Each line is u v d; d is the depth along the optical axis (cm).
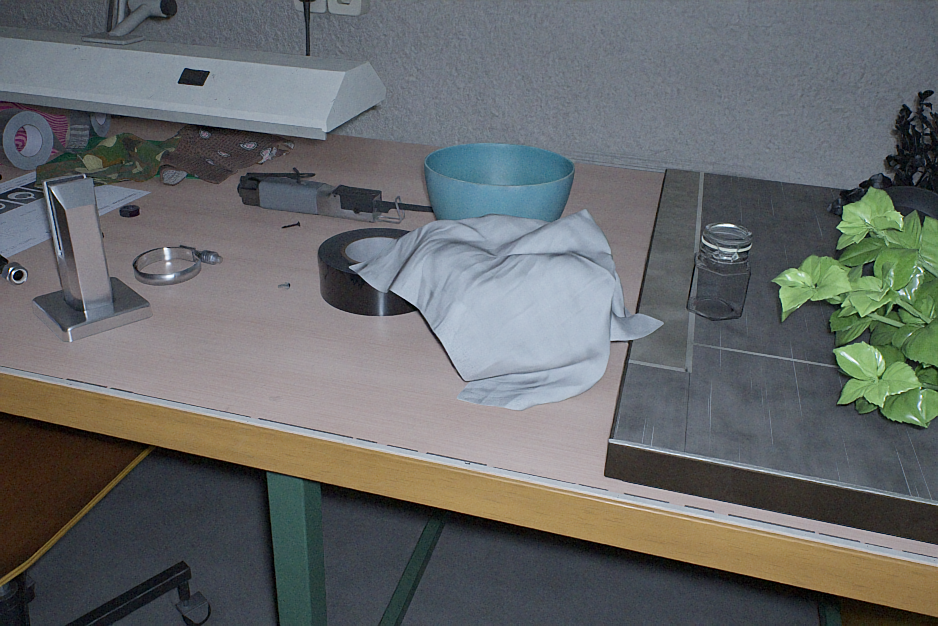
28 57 96.7
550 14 138.5
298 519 80.6
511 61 143.7
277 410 71.8
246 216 112.8
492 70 145.2
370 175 131.0
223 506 172.1
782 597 156.2
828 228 105.6
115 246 101.8
